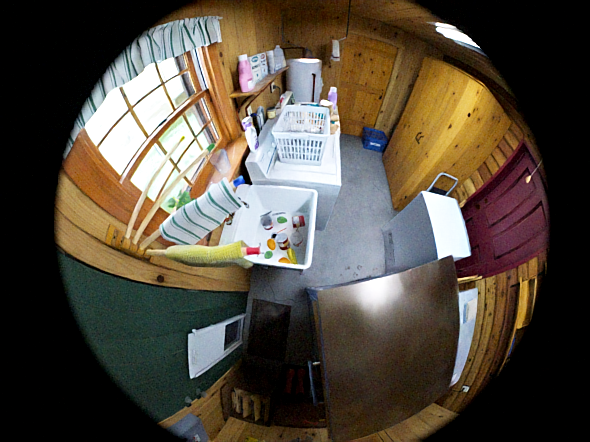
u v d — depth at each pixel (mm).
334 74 1591
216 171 789
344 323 375
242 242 365
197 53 289
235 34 371
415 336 333
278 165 1100
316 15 618
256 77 737
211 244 857
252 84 680
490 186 712
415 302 386
